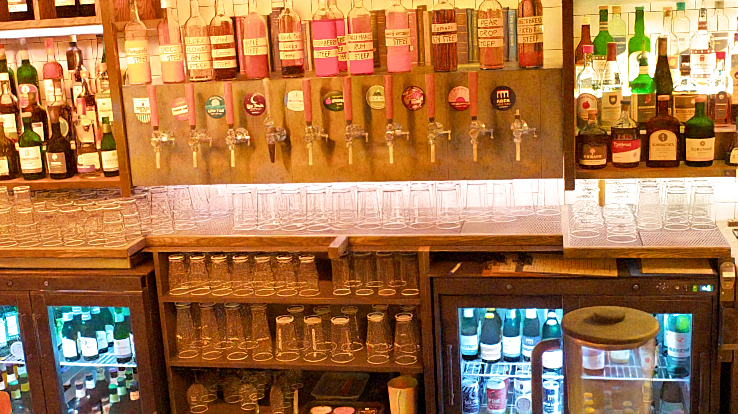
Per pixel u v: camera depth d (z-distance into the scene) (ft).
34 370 11.361
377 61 11.087
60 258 11.142
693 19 10.670
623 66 10.720
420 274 10.350
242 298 10.808
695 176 9.519
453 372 10.379
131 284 10.815
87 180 10.979
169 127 10.623
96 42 12.215
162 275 11.080
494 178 10.001
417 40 10.923
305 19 11.584
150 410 11.156
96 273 10.932
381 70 10.621
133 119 10.690
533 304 10.015
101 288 10.908
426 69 10.399
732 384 9.649
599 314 4.454
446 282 10.034
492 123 9.870
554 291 9.816
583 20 10.719
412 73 9.958
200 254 12.253
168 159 10.716
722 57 9.830
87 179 11.046
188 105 10.127
